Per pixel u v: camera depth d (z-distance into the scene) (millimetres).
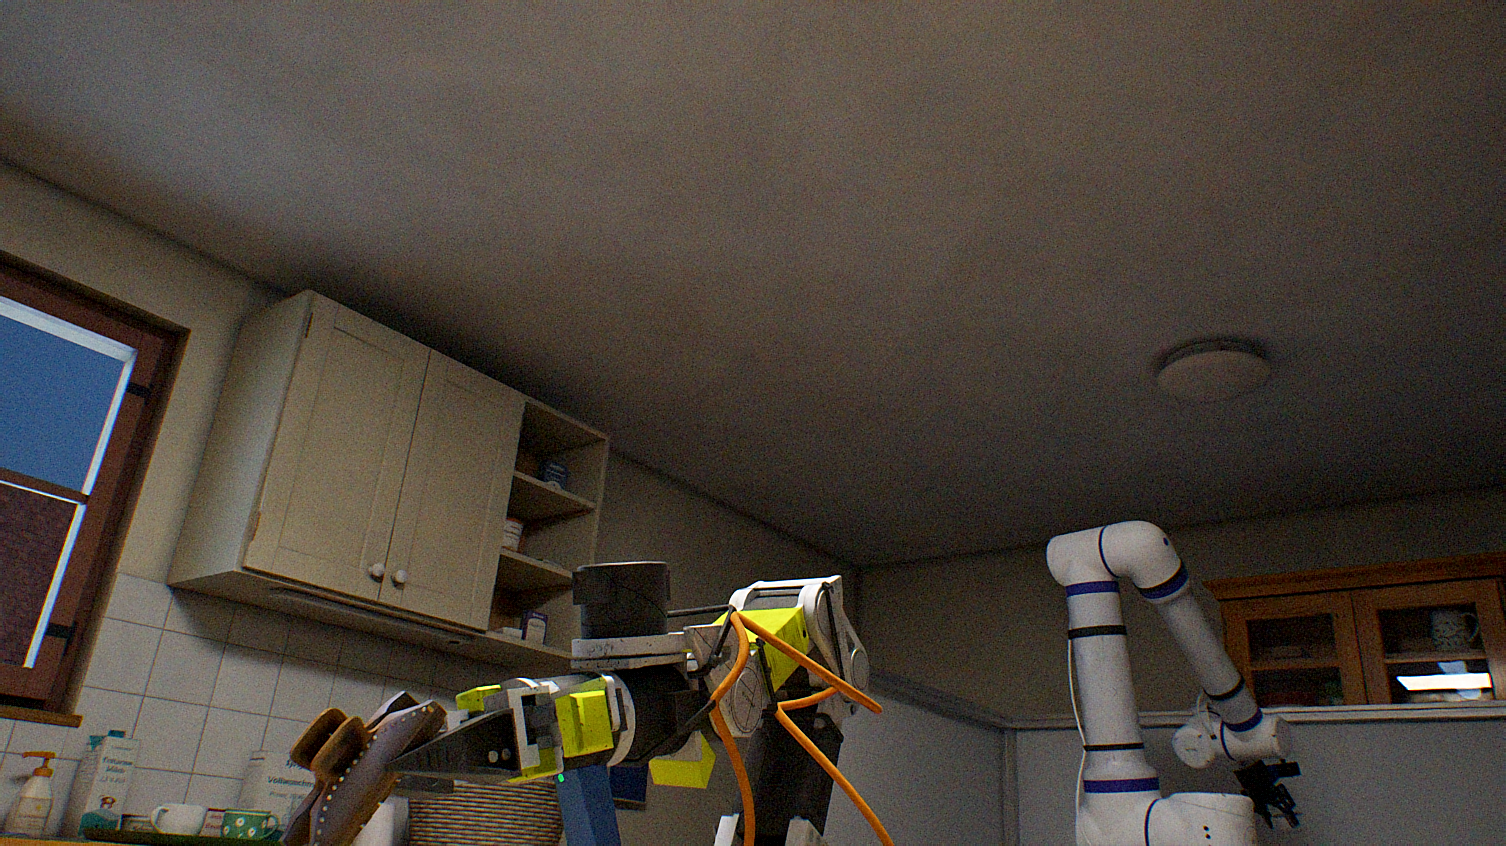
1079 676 2362
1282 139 1994
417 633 2684
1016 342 2798
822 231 2379
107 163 2319
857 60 1876
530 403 3041
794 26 1811
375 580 2506
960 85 1917
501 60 1936
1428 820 2892
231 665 2518
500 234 2479
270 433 2386
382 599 2512
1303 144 2003
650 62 1915
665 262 2545
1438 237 2246
